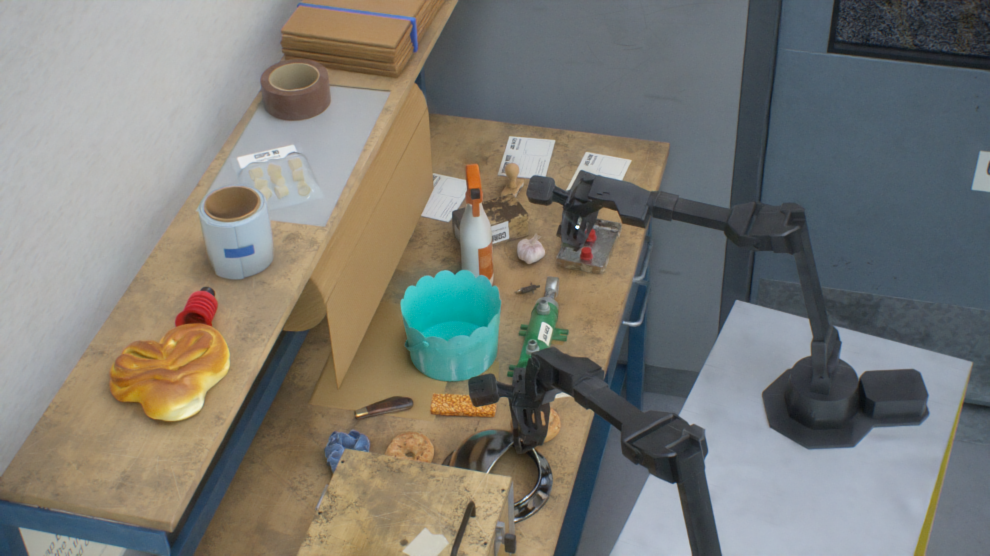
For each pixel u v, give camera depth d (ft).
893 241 11.967
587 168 10.805
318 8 8.276
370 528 7.562
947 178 11.460
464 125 11.271
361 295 8.266
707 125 11.187
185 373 6.193
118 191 6.968
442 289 9.430
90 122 6.613
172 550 7.963
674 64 10.917
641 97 11.174
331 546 7.481
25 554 6.284
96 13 6.525
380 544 7.482
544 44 11.089
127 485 5.925
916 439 9.027
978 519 11.945
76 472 5.986
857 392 9.026
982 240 11.746
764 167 11.824
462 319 9.577
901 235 11.910
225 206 6.904
